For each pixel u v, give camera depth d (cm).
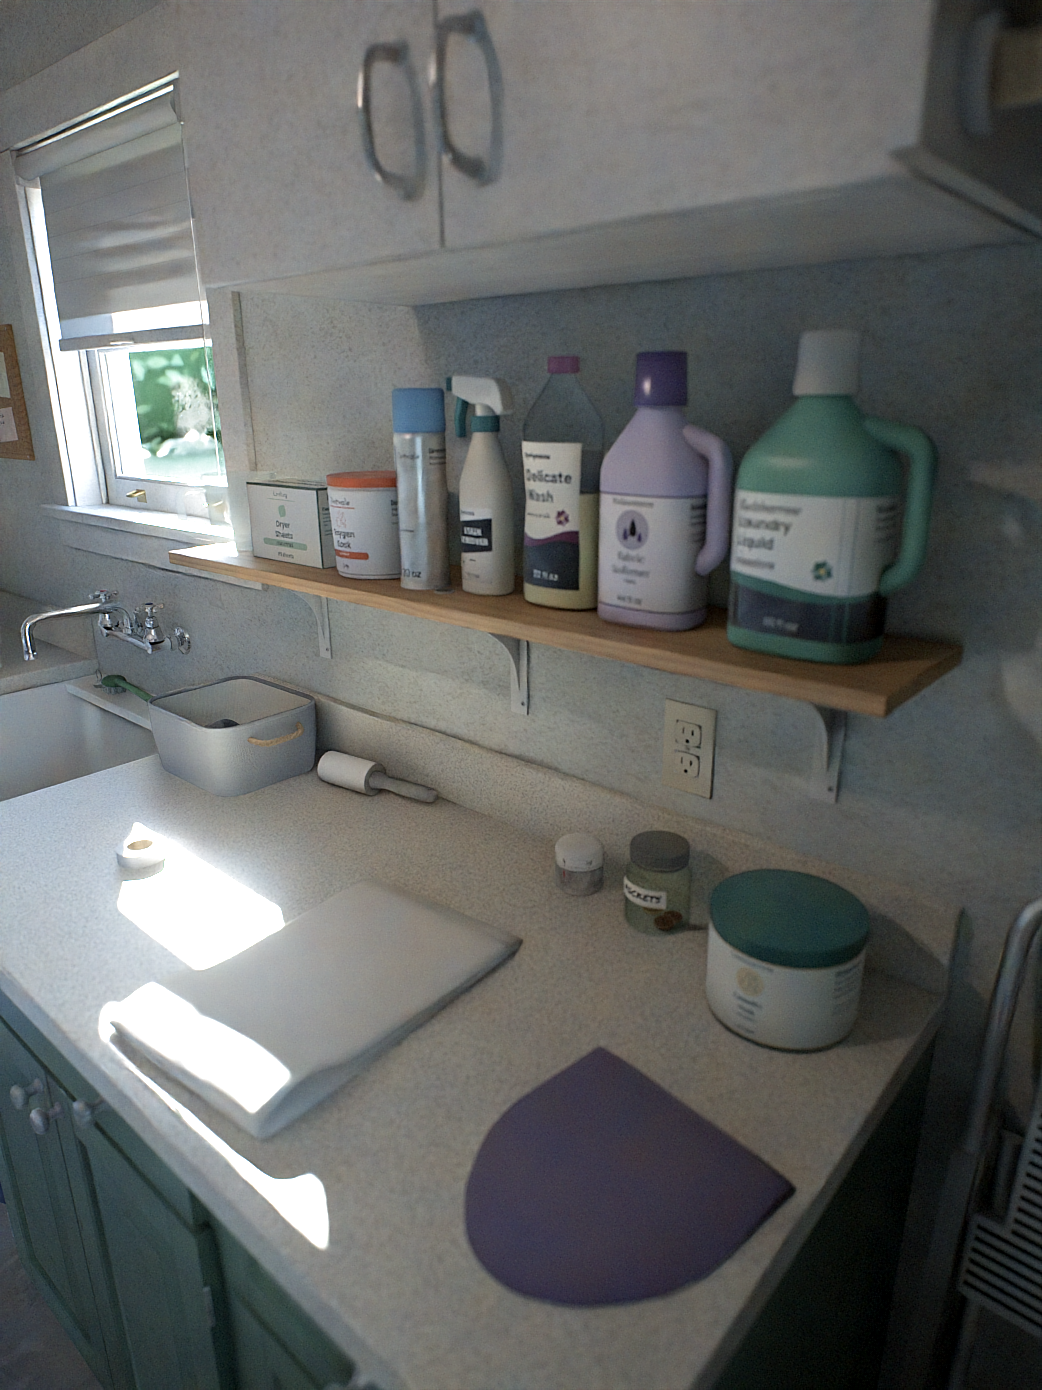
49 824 130.6
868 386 83.9
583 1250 63.7
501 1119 75.9
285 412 143.5
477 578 105.7
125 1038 85.4
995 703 83.3
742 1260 64.0
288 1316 76.8
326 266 83.6
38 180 181.7
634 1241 64.5
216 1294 91.0
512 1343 58.5
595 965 97.3
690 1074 81.5
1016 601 80.1
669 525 85.5
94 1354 130.3
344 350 130.6
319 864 118.8
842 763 94.9
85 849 123.3
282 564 127.3
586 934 102.9
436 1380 56.3
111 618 191.1
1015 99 46.6
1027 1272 83.7
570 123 63.2
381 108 74.4
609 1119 75.3
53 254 184.4
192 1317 94.4
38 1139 121.6
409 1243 65.4
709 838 106.3
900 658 79.7
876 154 51.0
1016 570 79.5
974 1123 86.1
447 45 68.4
